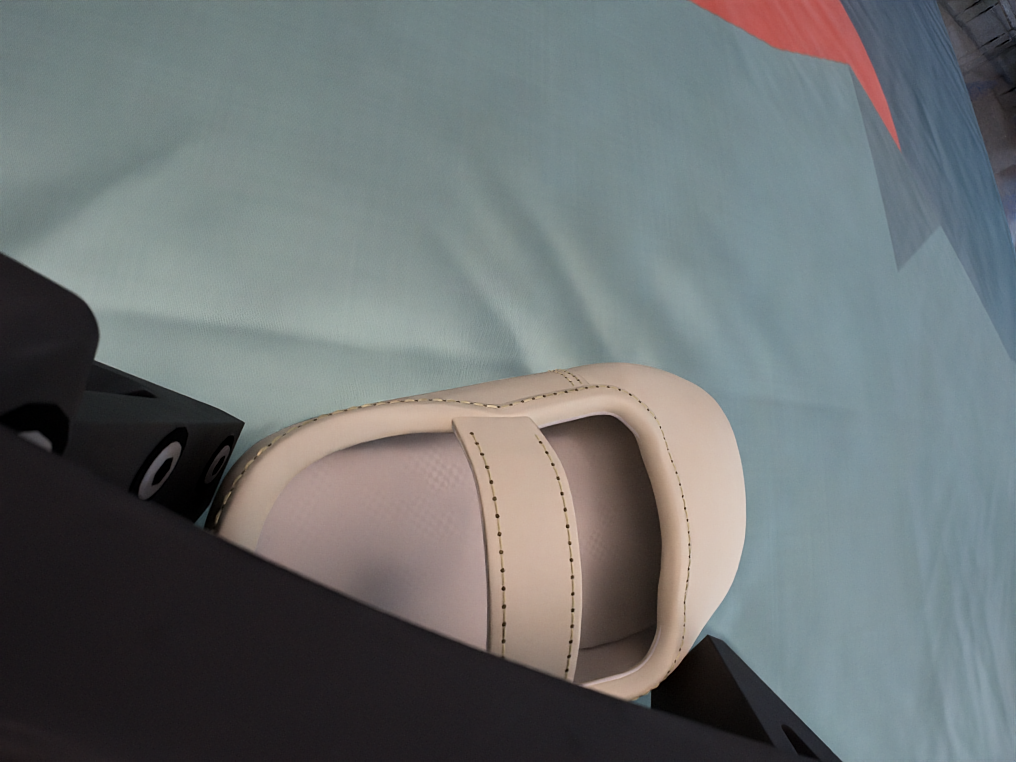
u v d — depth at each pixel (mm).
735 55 179
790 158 181
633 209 131
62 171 73
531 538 54
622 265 125
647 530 106
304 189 92
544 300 112
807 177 184
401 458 85
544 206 117
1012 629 206
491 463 57
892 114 253
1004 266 305
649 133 142
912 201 238
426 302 99
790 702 125
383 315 94
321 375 87
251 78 91
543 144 121
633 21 152
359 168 98
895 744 146
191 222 81
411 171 103
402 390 93
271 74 93
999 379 254
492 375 102
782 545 134
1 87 70
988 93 4475
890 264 206
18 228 69
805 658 131
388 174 100
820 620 137
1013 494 234
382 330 94
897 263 211
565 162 124
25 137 71
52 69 74
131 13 82
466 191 108
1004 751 183
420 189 103
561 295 114
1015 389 266
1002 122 4503
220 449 55
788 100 192
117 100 78
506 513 54
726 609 120
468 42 117
